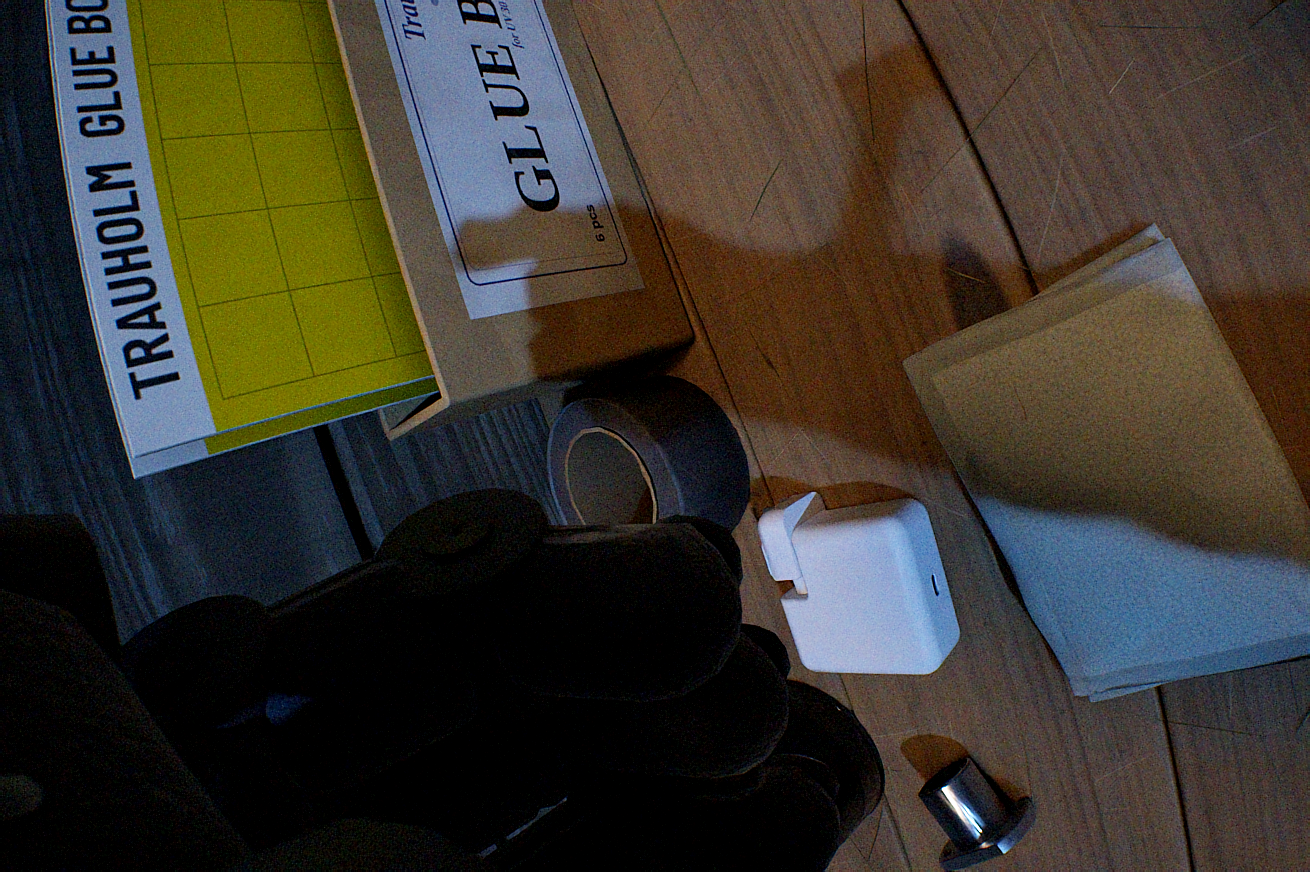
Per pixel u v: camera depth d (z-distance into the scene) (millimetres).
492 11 276
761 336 297
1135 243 183
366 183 237
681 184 302
